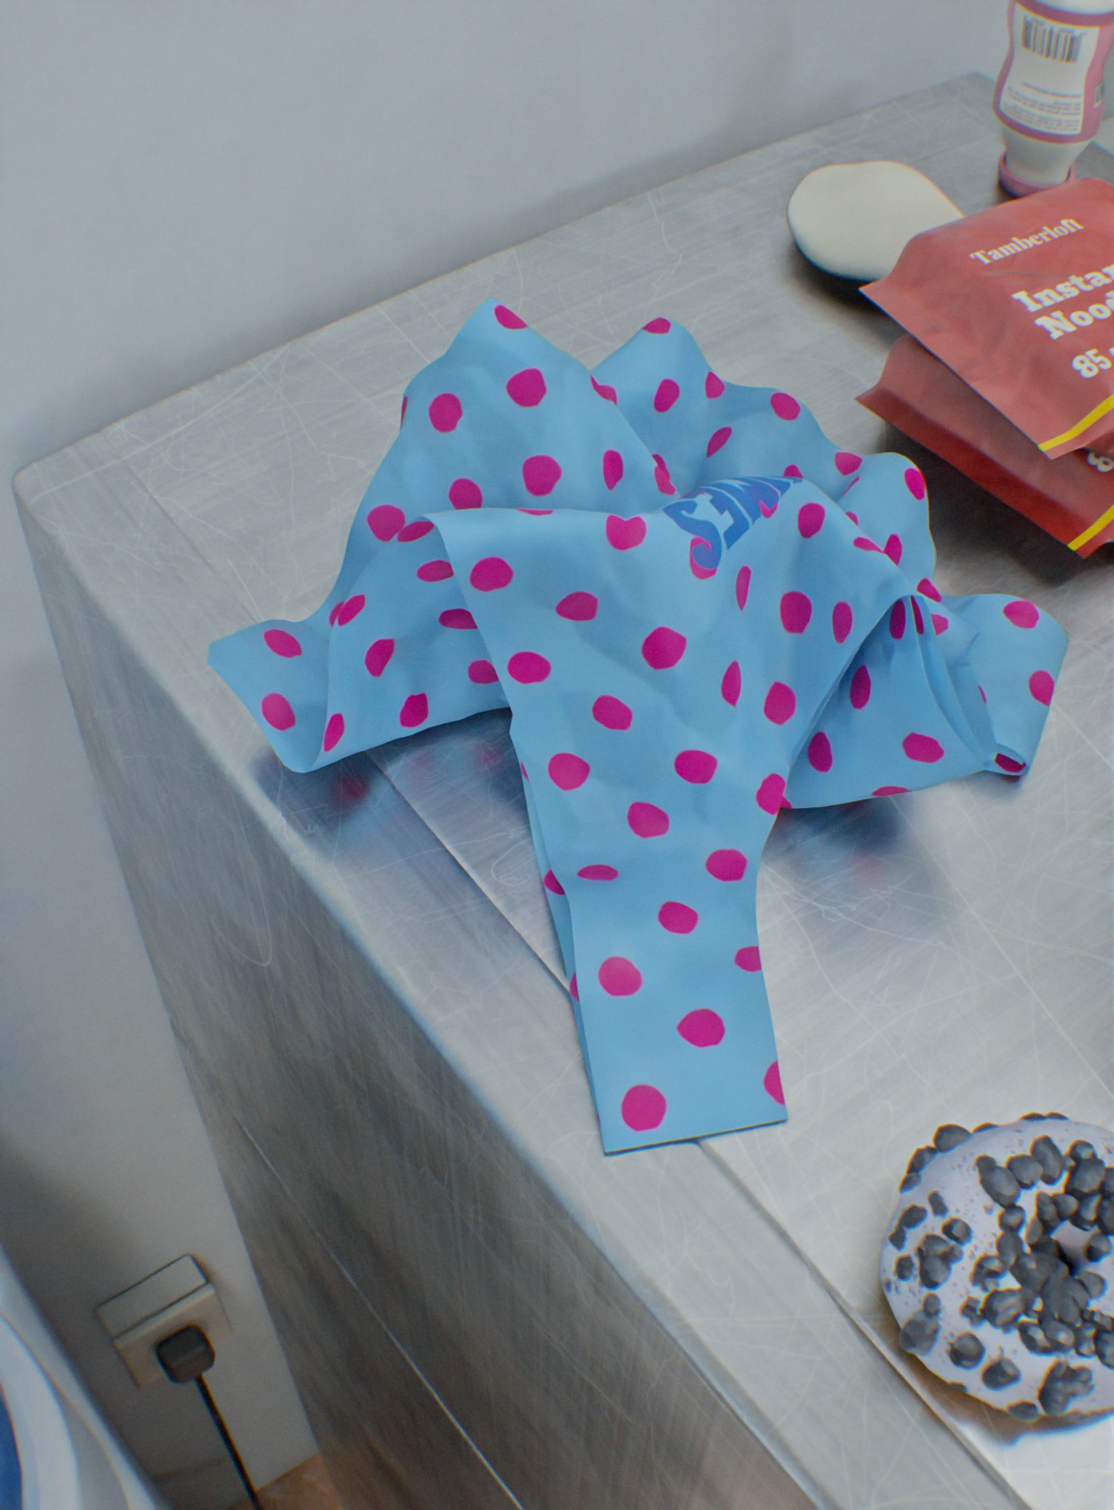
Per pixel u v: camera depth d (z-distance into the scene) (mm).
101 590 582
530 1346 556
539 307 674
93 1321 1197
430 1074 494
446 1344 679
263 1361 1417
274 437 628
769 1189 445
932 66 881
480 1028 476
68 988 939
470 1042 474
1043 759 533
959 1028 474
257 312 726
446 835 517
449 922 498
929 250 601
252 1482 1593
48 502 608
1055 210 611
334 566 586
